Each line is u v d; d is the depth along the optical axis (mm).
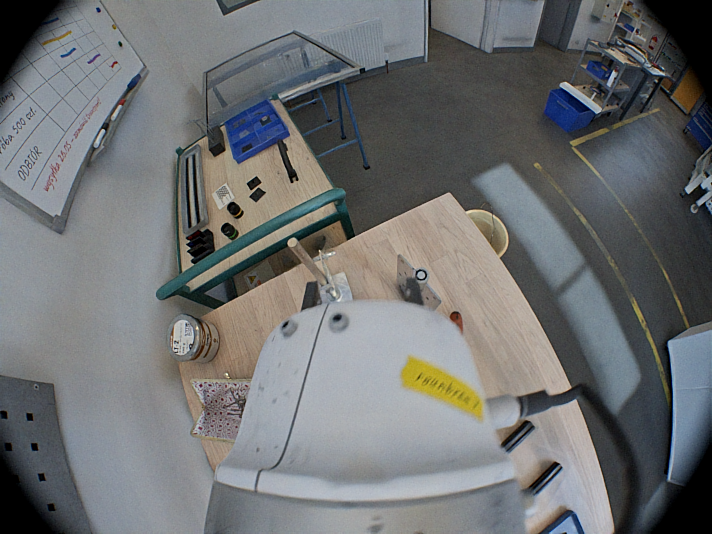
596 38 1960
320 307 77
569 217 1337
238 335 482
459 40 2500
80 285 299
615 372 926
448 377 55
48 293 218
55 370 186
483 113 1797
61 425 153
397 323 66
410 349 60
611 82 1107
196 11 999
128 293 432
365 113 1963
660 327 900
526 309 410
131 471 223
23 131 154
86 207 355
